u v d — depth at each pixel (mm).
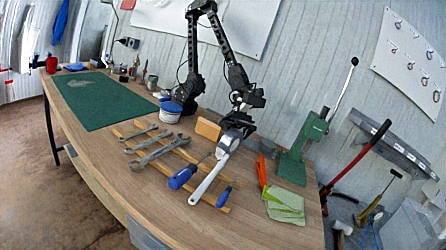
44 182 720
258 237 312
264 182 495
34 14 843
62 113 413
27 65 1095
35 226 388
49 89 483
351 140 698
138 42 1057
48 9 1035
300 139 650
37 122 1138
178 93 747
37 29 1008
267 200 438
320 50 674
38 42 1144
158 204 316
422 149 486
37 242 309
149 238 370
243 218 357
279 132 842
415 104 488
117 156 389
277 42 745
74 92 562
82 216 740
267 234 325
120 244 728
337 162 749
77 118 434
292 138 822
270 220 370
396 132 575
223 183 445
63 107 442
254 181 508
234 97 651
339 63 651
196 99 983
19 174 553
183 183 358
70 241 520
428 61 372
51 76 582
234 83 619
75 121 418
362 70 609
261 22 727
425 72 401
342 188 759
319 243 312
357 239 421
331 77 684
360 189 713
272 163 648
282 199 436
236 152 639
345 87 505
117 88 782
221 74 890
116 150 407
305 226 368
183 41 930
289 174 567
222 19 764
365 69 600
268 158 674
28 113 1120
